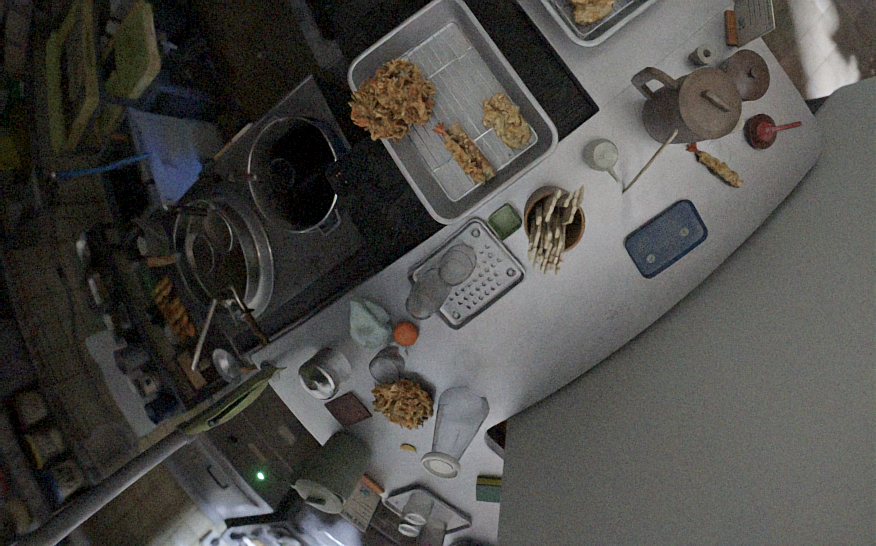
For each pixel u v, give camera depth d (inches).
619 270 27.67
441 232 27.82
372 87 26.36
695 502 9.84
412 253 27.40
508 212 28.20
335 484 16.50
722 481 10.26
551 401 26.04
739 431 12.81
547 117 28.19
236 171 38.14
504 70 29.52
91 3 34.25
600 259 27.81
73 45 31.02
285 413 44.61
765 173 29.39
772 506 7.17
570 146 29.40
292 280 36.07
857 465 6.24
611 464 15.64
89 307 20.19
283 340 25.05
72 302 18.03
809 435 9.58
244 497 22.80
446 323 25.64
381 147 30.41
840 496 5.48
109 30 42.25
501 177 29.36
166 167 41.76
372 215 29.30
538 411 25.48
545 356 26.12
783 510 6.63
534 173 28.93
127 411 15.97
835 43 72.64
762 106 30.49
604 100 30.16
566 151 29.32
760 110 30.41
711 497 9.64
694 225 28.38
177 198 40.98
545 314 26.84
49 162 24.24
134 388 19.15
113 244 31.54
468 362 25.79
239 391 16.70
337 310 26.08
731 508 8.35
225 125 64.84
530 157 29.24
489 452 23.92
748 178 29.28
